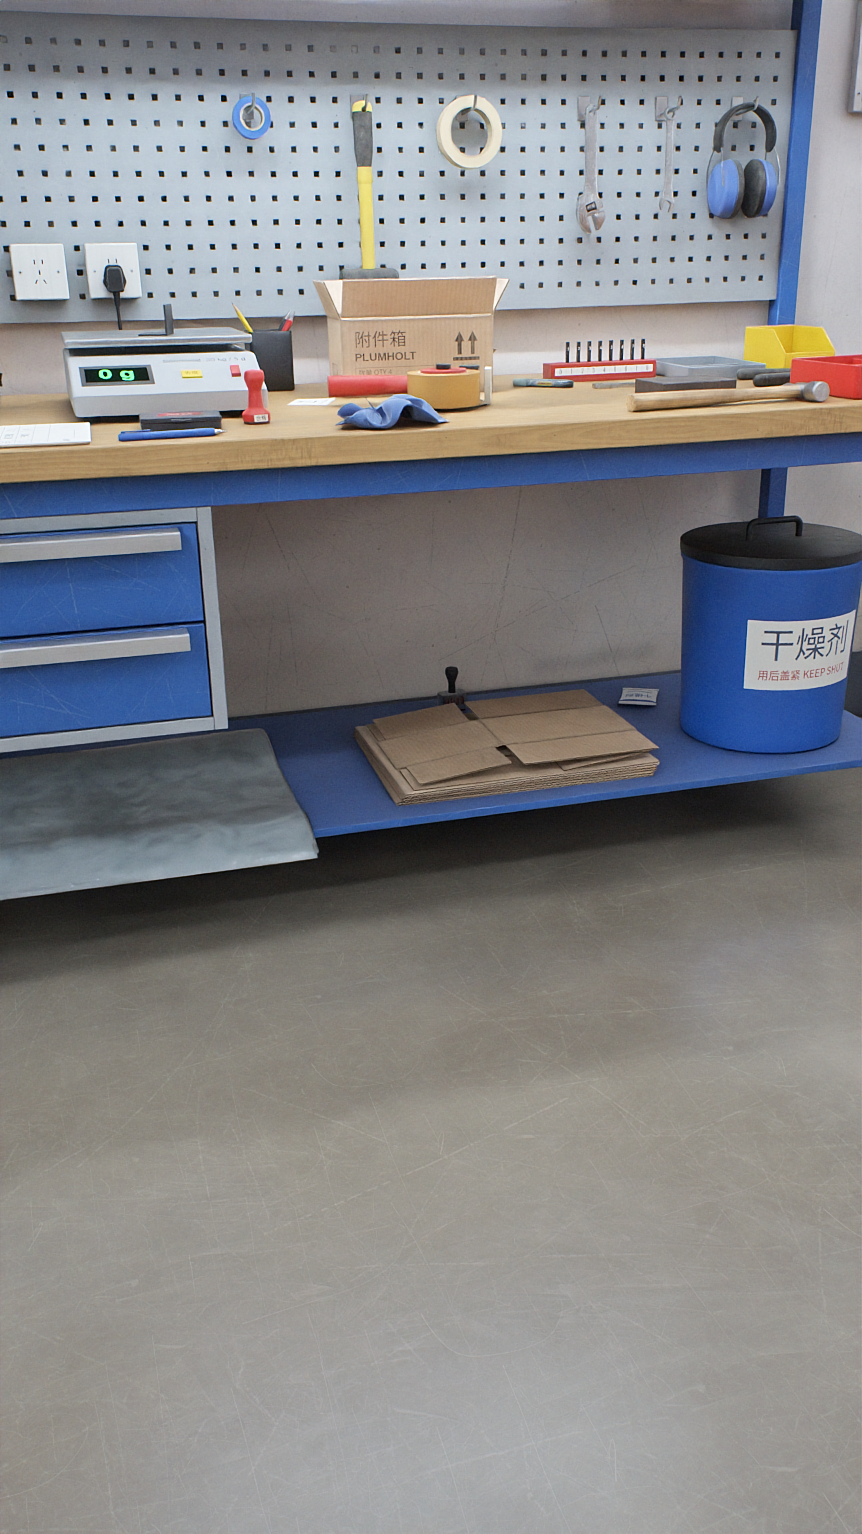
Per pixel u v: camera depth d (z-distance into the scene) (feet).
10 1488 3.940
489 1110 5.584
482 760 7.473
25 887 7.644
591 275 8.273
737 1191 5.086
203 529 5.936
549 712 8.199
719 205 8.133
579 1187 5.120
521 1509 3.837
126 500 5.796
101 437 5.863
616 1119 5.512
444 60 7.624
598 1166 5.234
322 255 7.800
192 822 7.112
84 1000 6.472
